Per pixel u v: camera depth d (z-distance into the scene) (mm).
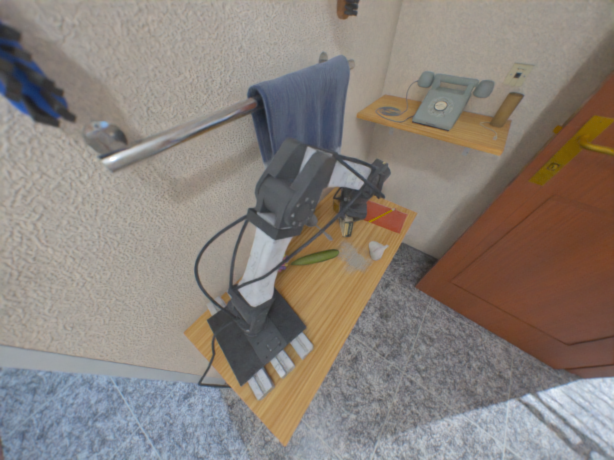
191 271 512
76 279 326
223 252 575
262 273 377
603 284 696
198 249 498
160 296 471
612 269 656
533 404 972
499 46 670
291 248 748
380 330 1183
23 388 1018
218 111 311
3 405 977
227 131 418
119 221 337
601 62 582
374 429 919
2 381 1037
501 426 924
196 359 716
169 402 982
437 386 1017
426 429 919
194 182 411
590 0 535
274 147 409
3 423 937
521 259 812
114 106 272
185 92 329
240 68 381
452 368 1064
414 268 1440
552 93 668
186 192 407
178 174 379
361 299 625
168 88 309
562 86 648
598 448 879
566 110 673
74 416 951
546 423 930
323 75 437
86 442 897
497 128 717
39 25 204
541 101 692
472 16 663
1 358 296
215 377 909
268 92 348
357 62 679
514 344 1116
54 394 1003
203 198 444
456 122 750
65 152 256
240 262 663
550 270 771
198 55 320
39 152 240
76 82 238
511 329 1064
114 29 243
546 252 742
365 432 913
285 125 410
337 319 588
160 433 914
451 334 1168
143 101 293
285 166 320
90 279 341
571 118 522
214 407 969
